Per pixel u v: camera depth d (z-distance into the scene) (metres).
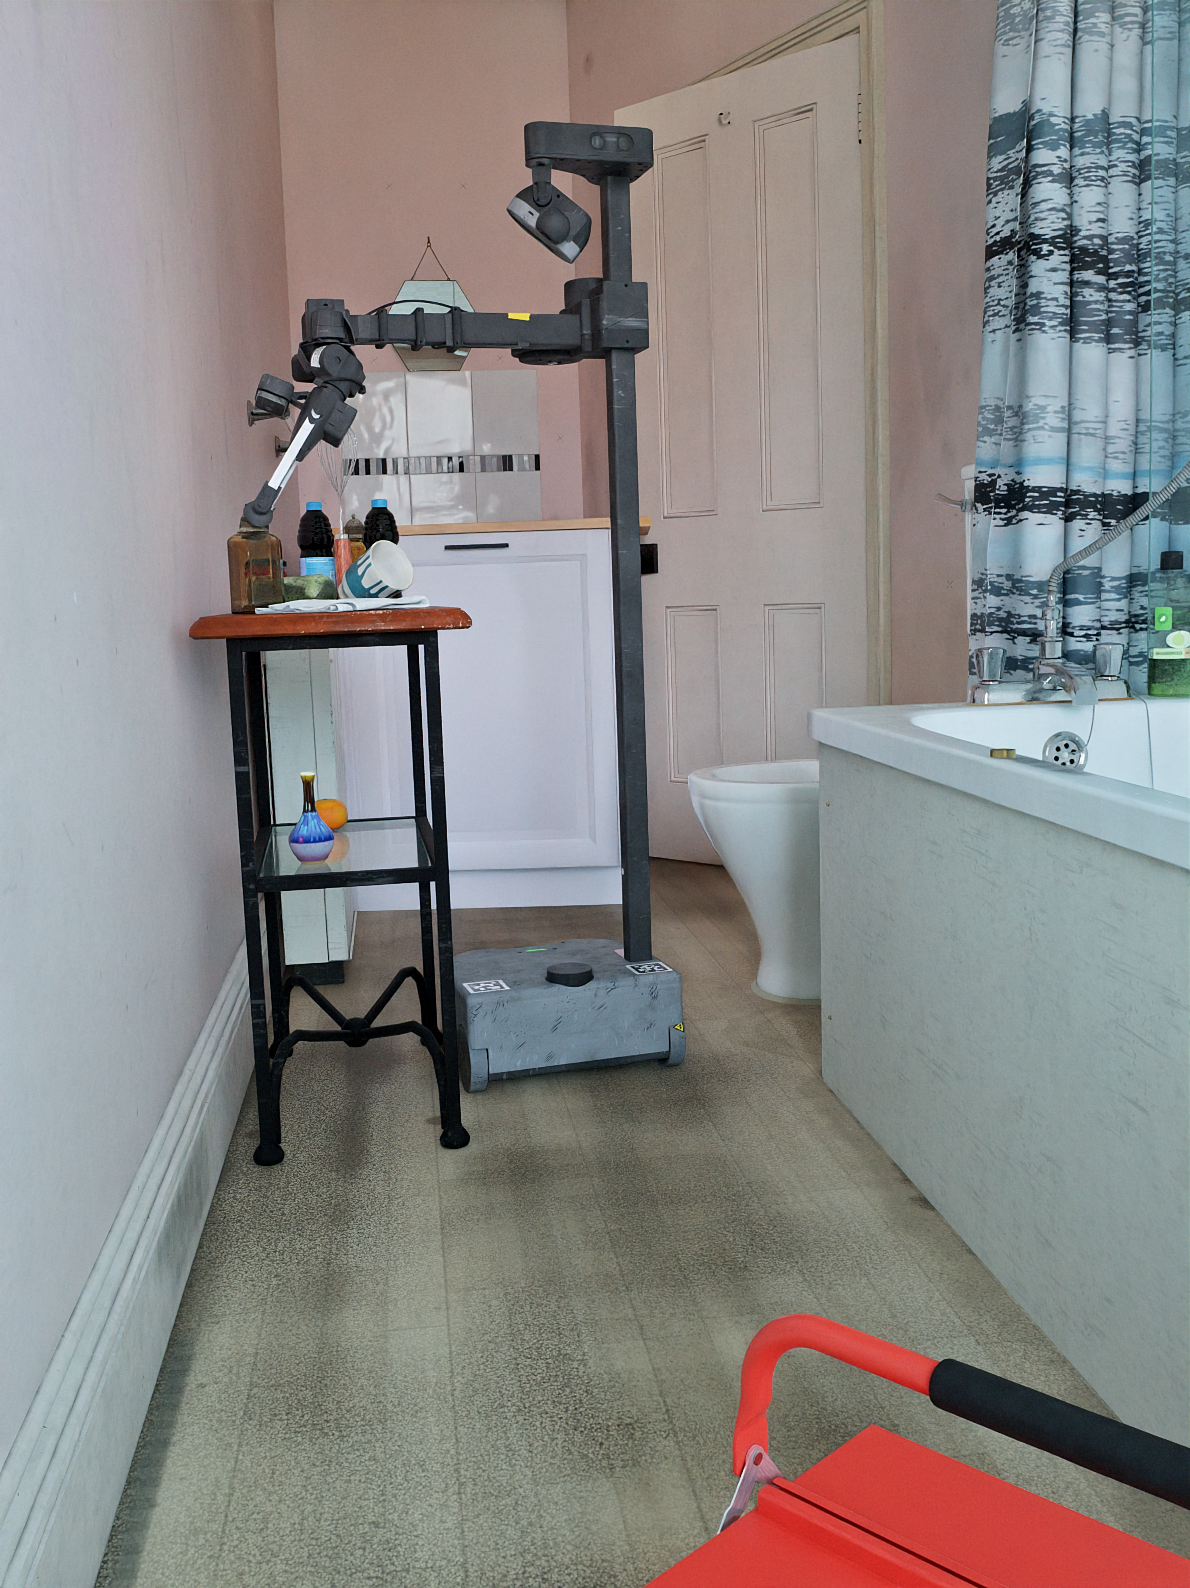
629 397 2.240
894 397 3.405
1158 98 2.185
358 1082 2.308
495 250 4.536
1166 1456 0.674
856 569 3.565
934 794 1.705
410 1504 1.221
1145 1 2.179
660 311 3.873
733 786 2.564
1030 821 1.443
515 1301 1.574
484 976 2.297
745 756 3.864
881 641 3.489
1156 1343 1.234
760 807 2.548
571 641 3.406
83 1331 1.193
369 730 3.445
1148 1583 0.781
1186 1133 1.170
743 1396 0.858
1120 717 2.139
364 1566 1.143
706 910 3.455
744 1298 1.563
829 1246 1.679
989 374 2.249
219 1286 1.628
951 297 3.217
